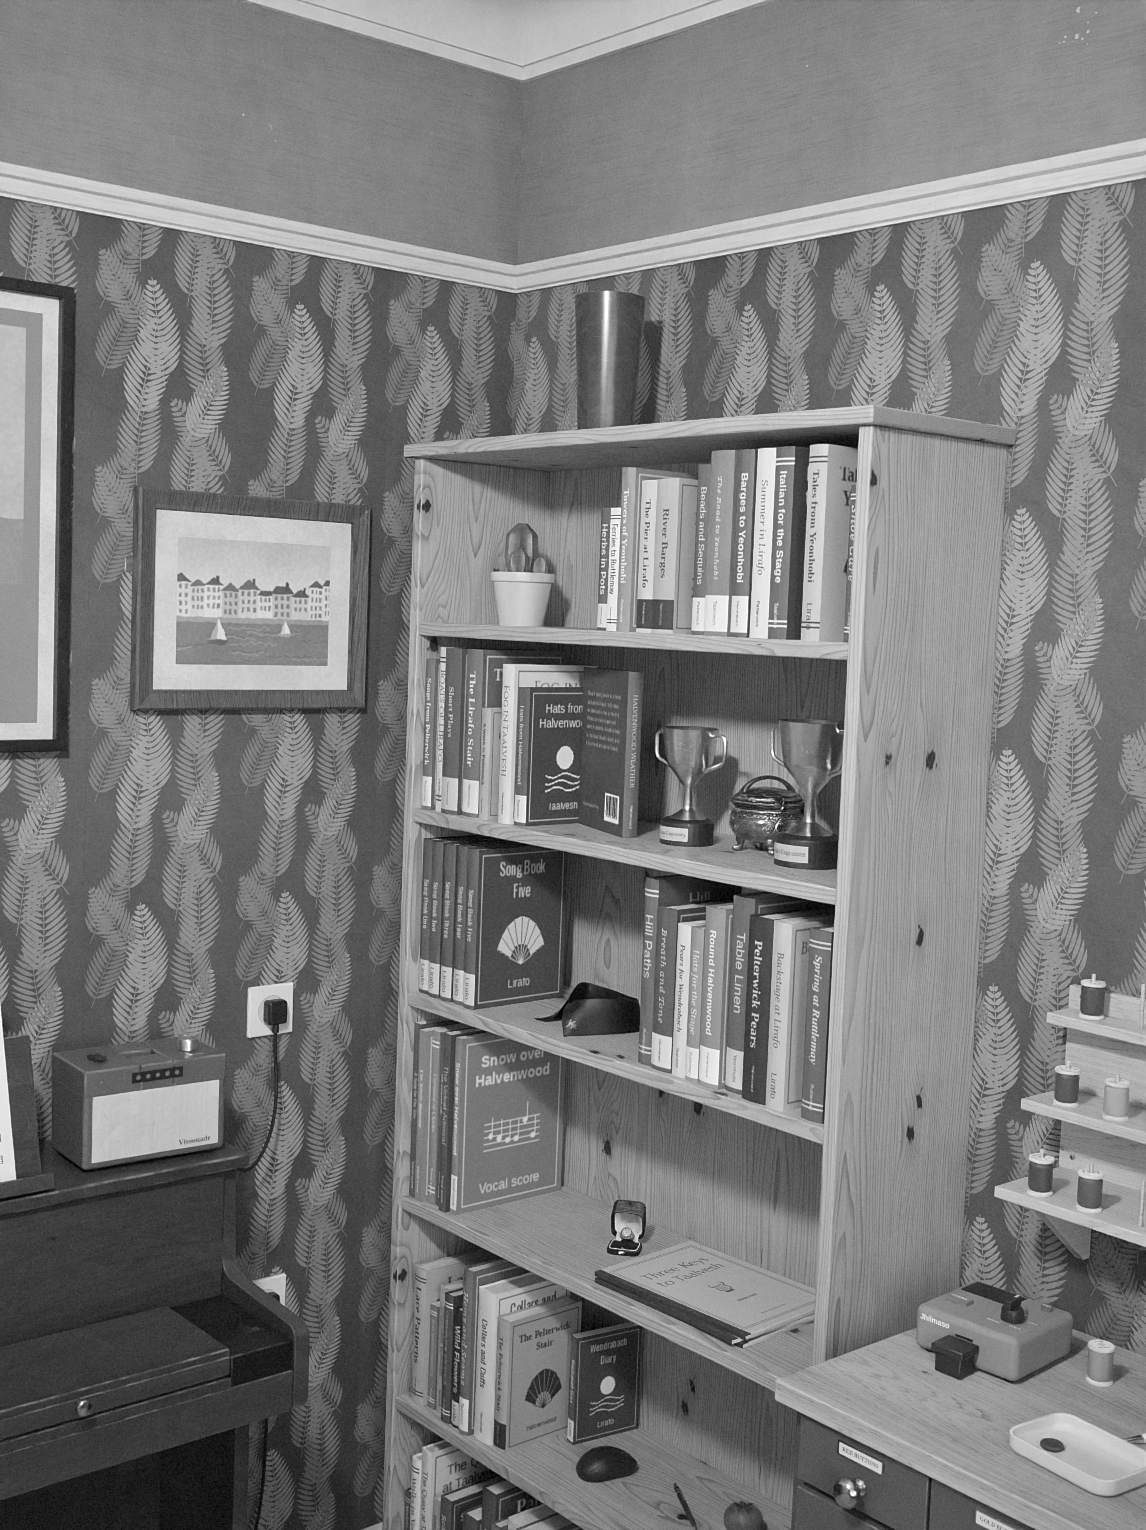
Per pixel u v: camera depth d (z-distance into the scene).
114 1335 2.428
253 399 2.787
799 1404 2.040
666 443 2.475
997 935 2.355
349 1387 3.075
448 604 2.921
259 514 2.792
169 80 2.650
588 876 2.983
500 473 2.968
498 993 2.853
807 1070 2.269
